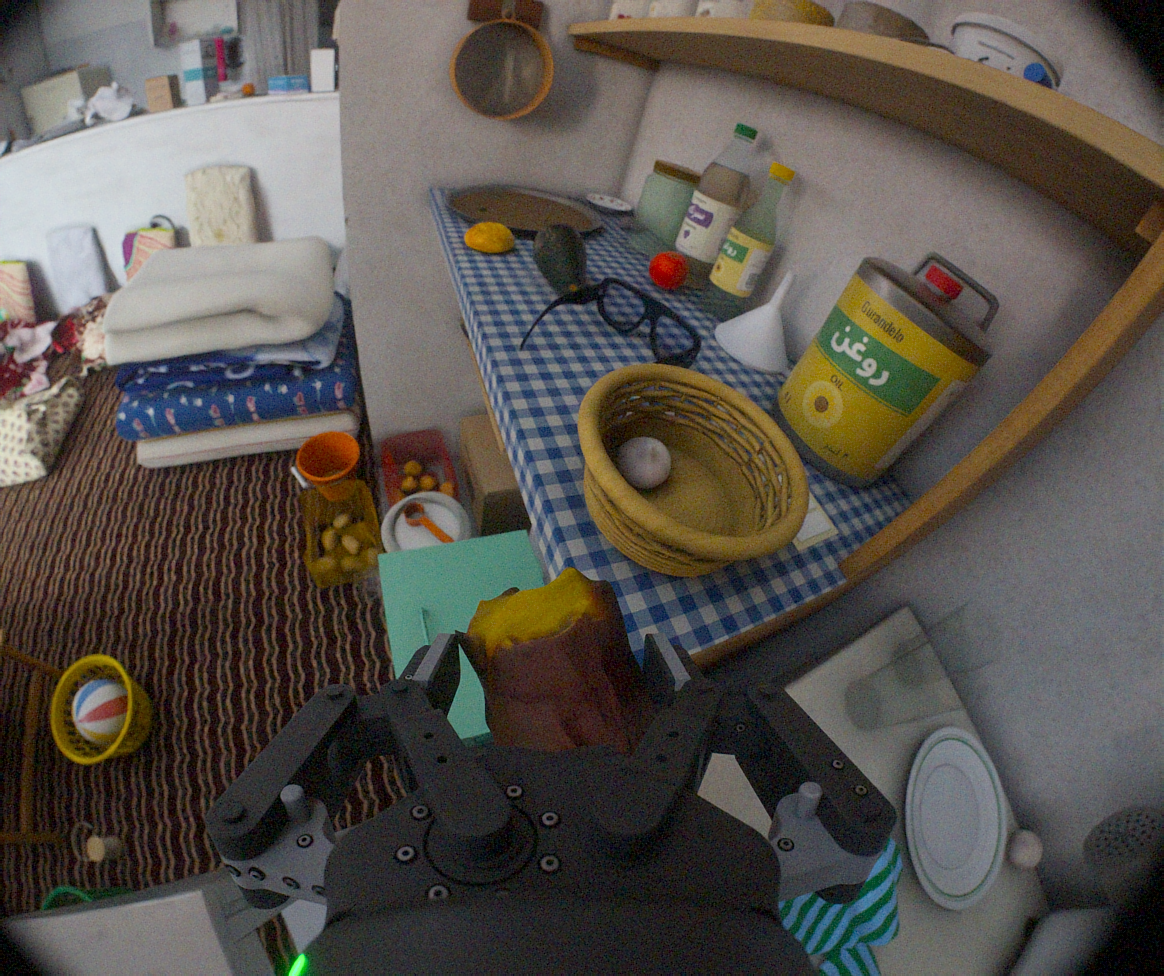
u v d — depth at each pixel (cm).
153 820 58.9
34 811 44.8
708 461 36.2
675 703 10.4
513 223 66.4
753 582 30.5
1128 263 16.2
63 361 134.7
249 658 92.1
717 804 26.3
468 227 63.5
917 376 29.6
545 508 31.2
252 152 152.7
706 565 26.4
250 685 88.0
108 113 99.7
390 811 6.6
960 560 37.3
